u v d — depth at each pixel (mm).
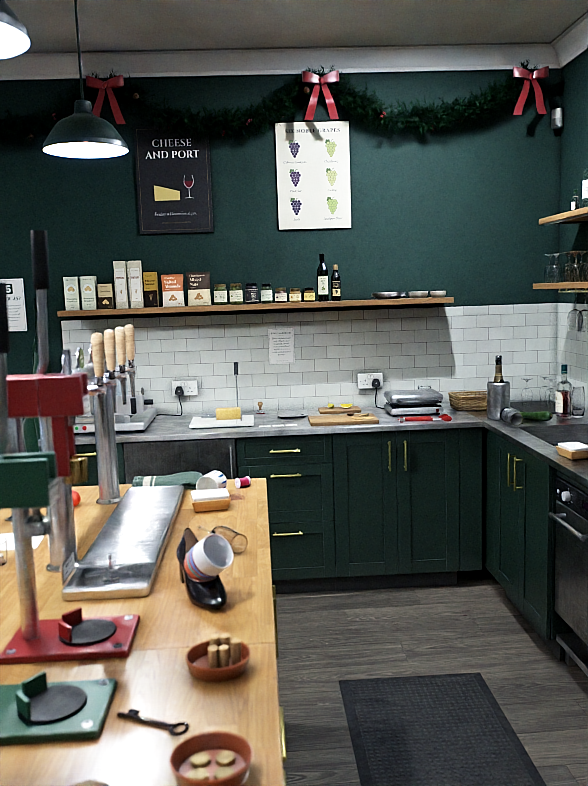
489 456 3901
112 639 1444
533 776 2462
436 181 4333
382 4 3516
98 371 1879
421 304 4420
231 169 4265
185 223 4280
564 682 3047
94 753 1111
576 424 3699
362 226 4347
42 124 4077
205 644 1391
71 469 1404
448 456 3920
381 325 4420
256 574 1794
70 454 1445
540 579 3267
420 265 4395
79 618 1509
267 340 4398
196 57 4102
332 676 3158
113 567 1762
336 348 4426
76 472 1406
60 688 1257
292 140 4247
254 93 4215
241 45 4028
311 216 4311
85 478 1420
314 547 3959
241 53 4100
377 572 3988
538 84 4099
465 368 4482
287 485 3905
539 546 3262
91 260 4295
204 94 4202
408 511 3950
